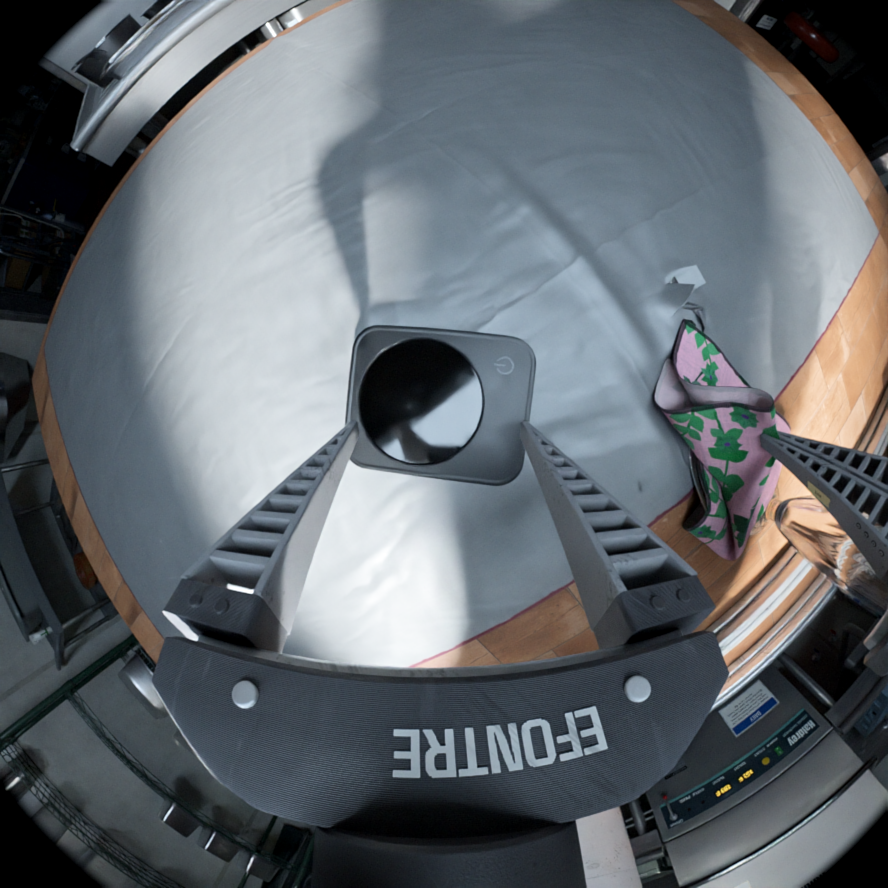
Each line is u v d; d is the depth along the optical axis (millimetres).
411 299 218
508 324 216
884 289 148
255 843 494
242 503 252
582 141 186
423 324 220
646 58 149
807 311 184
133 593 298
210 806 522
